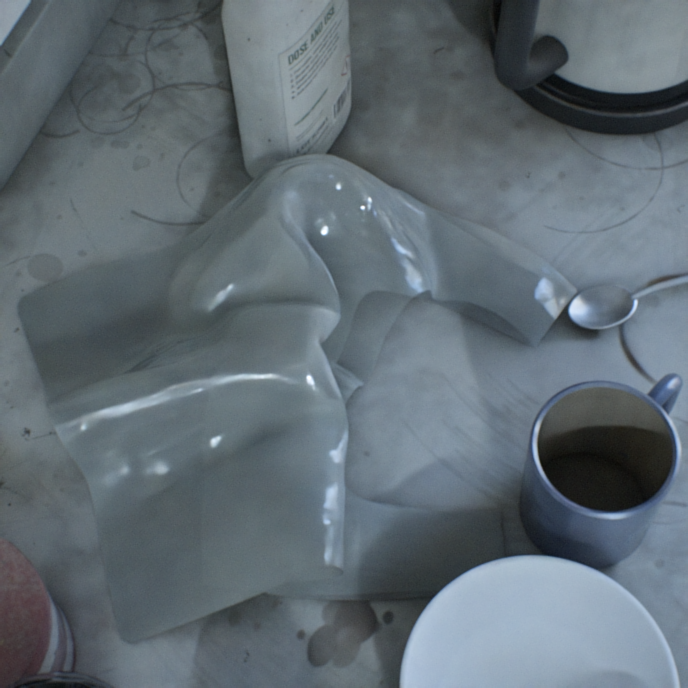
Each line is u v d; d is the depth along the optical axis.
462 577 0.754
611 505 0.836
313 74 0.874
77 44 0.993
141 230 0.943
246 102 0.877
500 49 0.873
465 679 0.788
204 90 0.997
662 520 0.837
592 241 0.930
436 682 0.771
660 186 0.949
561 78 0.954
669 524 0.835
